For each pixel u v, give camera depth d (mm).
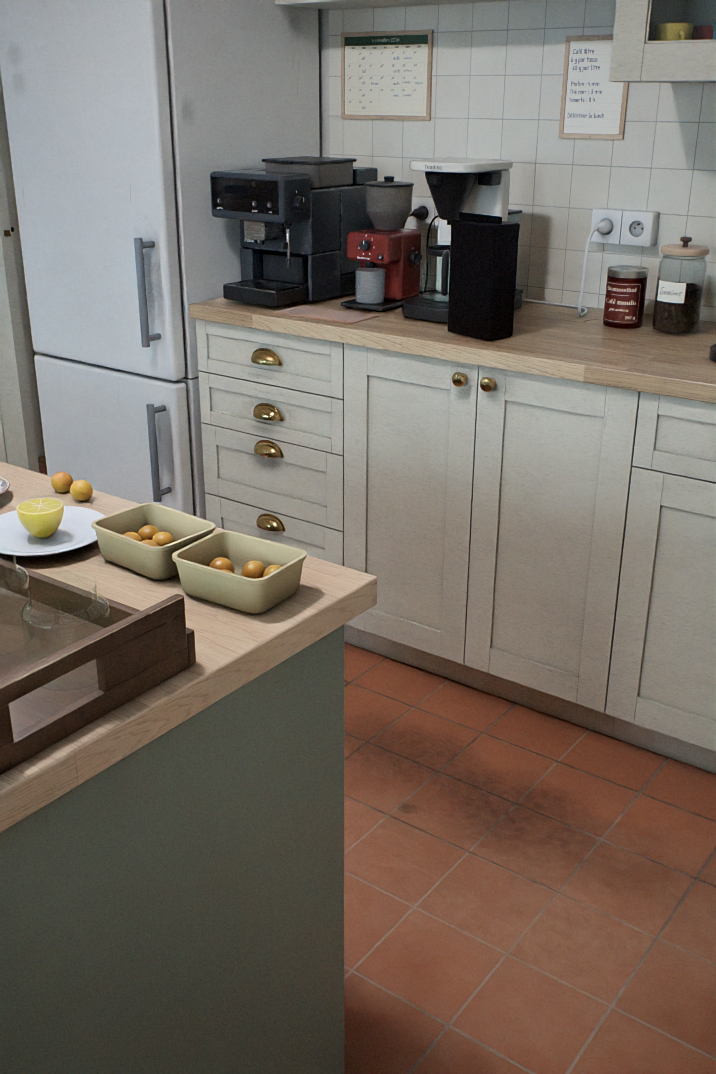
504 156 2856
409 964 1914
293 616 1180
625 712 2463
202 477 3092
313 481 2829
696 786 2408
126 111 2709
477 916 2026
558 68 2698
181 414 2963
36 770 911
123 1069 1135
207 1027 1245
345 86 3074
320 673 1264
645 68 2237
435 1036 1770
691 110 2542
